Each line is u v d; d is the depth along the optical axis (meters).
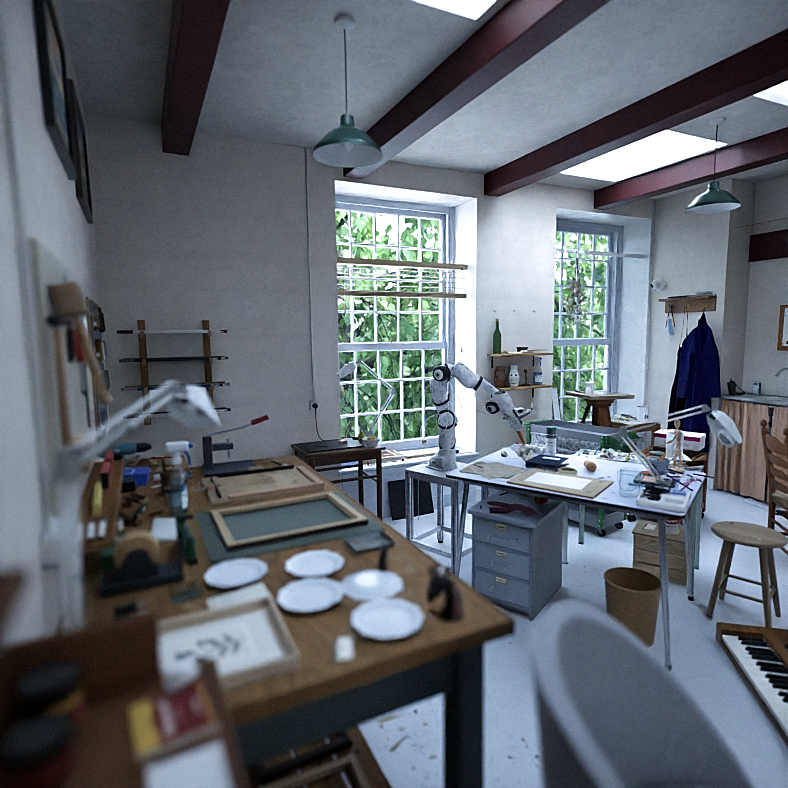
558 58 2.623
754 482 4.673
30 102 1.304
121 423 3.434
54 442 1.180
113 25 2.315
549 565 2.954
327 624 1.145
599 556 3.570
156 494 2.109
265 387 3.829
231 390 3.724
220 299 3.634
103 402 1.332
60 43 1.881
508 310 4.743
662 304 5.431
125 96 2.984
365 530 1.678
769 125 3.544
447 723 1.215
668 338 5.362
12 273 0.967
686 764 1.143
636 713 1.132
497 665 2.415
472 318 4.641
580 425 4.315
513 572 2.811
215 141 3.529
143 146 3.346
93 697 0.753
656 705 1.141
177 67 2.336
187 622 1.135
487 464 3.129
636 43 2.505
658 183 4.444
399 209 4.655
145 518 1.832
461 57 2.490
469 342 4.705
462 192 4.414
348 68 2.687
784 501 3.333
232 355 3.704
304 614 1.187
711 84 2.731
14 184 1.001
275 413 3.880
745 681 2.276
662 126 3.076
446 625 1.135
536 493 2.630
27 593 0.924
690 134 3.668
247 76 2.761
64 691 0.667
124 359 3.282
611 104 3.159
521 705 2.158
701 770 1.139
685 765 1.144
